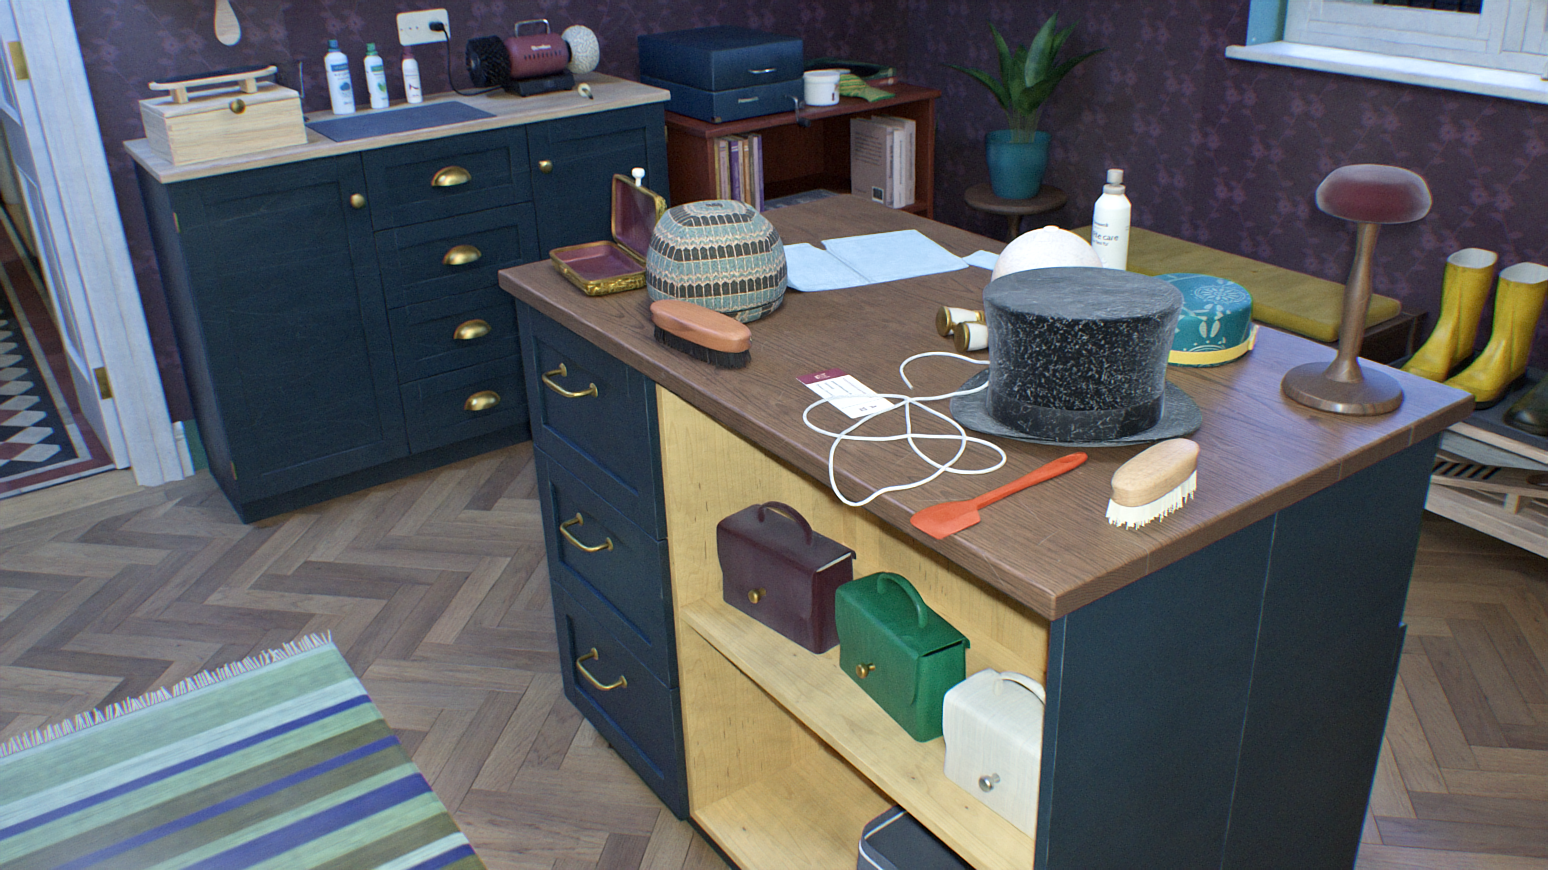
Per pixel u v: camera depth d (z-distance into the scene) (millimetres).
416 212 3113
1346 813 1709
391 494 3300
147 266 3220
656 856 2100
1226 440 1393
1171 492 1252
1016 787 1416
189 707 2495
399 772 2302
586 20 3679
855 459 1382
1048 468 1329
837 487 1373
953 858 1820
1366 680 1604
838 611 1686
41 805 2245
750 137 3508
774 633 1816
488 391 3385
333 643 2692
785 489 1933
